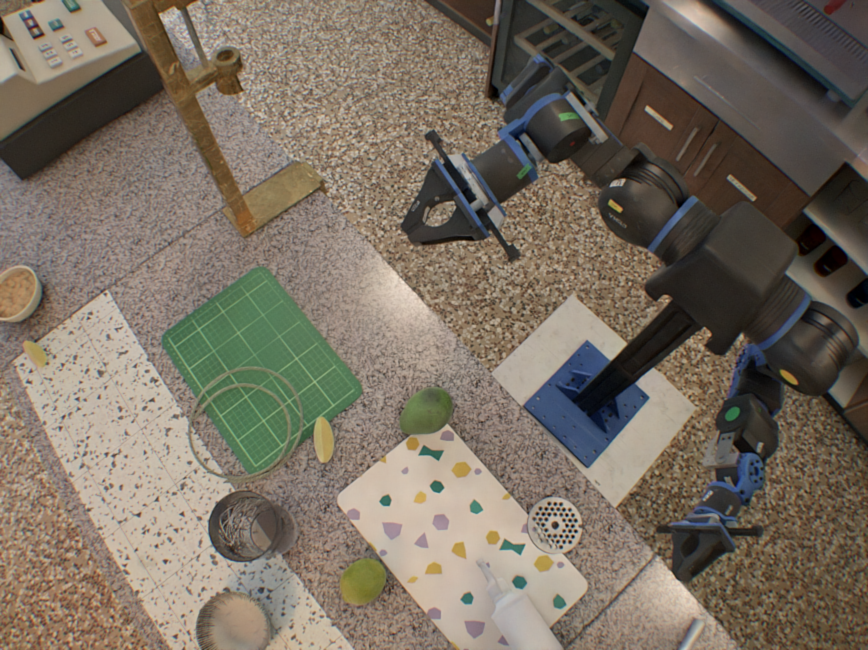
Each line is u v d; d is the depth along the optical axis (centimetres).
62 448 79.8
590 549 75.8
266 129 225.9
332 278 92.1
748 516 166.5
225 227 95.9
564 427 129.9
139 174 100.7
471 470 79.8
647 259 203.6
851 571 157.9
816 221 140.1
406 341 87.9
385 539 75.8
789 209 143.5
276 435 81.5
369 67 241.0
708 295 66.4
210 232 95.5
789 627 151.7
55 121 95.9
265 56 244.2
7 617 149.0
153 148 103.2
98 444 80.3
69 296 90.3
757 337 65.4
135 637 149.8
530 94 60.8
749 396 77.3
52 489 166.5
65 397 83.1
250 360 86.0
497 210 55.8
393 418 83.1
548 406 131.8
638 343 92.4
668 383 135.4
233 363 85.8
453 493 78.5
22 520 161.8
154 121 106.1
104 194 98.9
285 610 72.0
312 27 252.4
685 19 130.5
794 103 120.2
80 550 159.3
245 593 72.7
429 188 57.4
